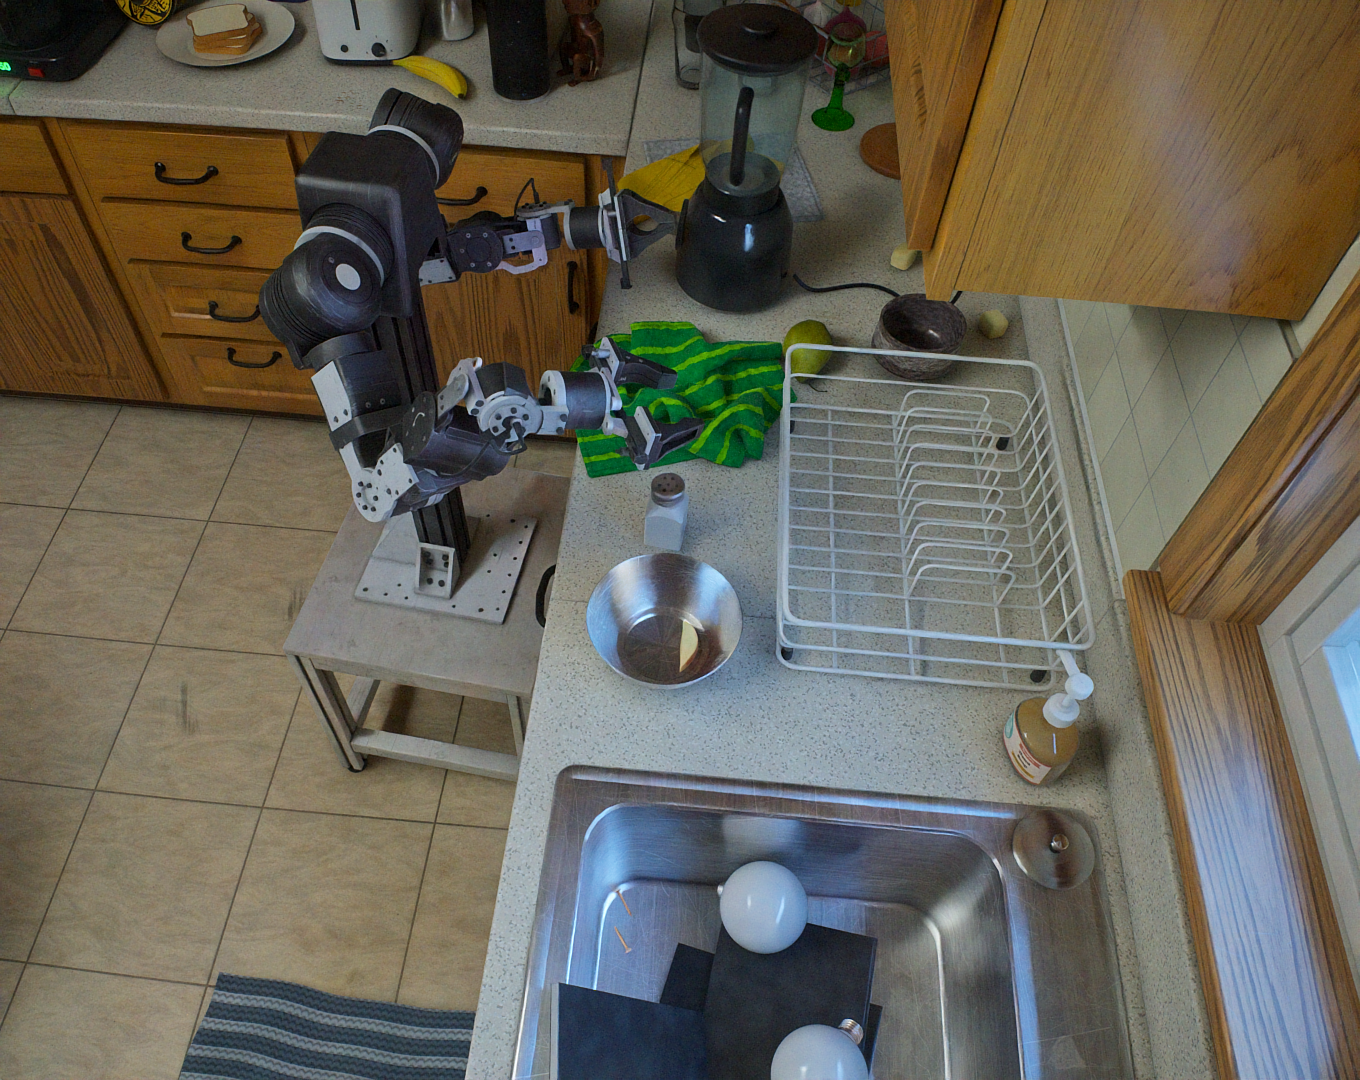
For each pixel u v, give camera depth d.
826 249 1.616
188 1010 1.769
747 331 1.499
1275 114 0.703
